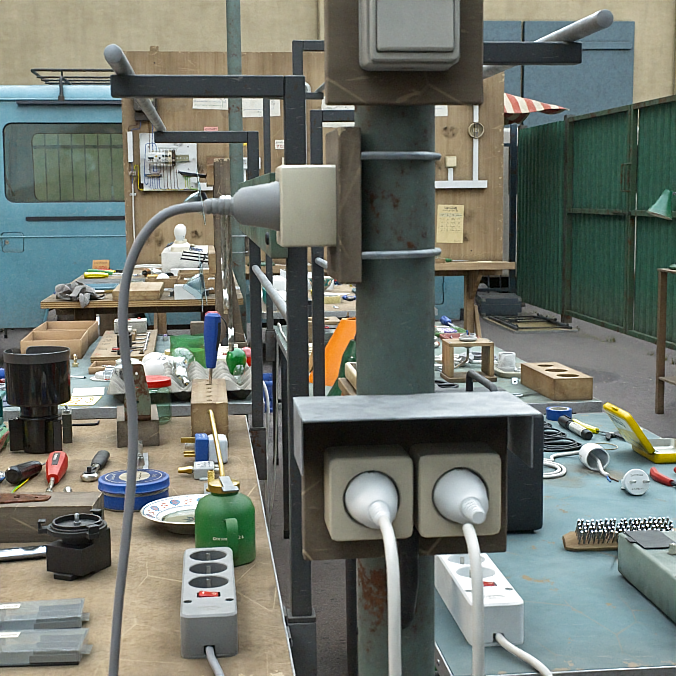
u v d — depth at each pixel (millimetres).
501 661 1063
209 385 2132
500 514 822
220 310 2964
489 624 1096
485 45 1107
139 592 1257
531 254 11432
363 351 871
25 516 1439
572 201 10321
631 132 8751
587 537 1387
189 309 3815
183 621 1073
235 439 2038
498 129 6515
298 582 1160
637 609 1193
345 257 830
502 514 863
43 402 1906
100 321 4630
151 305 3534
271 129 6378
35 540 1443
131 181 6321
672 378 6080
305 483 844
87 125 8964
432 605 899
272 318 3559
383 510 761
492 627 1096
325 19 811
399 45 774
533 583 1274
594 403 2322
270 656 1079
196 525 1350
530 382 2472
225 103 6334
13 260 7739
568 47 1116
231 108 4987
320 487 846
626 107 8844
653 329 8520
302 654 1165
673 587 1144
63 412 2026
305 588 1161
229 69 4971
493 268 6327
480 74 823
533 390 2454
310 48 2317
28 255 7746
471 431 853
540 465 1446
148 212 6359
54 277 7781
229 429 2125
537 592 1245
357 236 829
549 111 10271
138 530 1489
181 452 1939
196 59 6291
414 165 845
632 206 8801
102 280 4320
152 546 1421
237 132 2046
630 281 8868
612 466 1813
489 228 6575
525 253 11662
